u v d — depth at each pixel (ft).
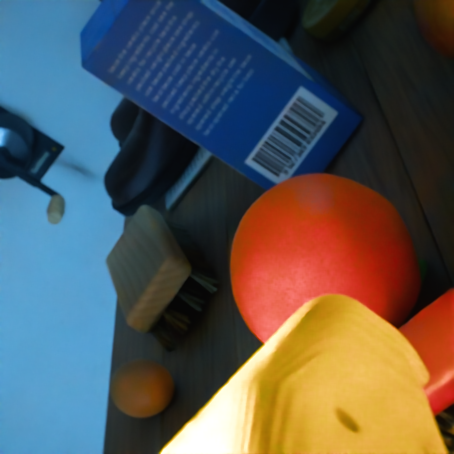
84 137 5.643
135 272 2.935
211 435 0.165
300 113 2.554
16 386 6.421
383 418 0.181
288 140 2.574
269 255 1.703
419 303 1.926
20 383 6.411
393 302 1.719
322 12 3.038
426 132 2.268
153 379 2.597
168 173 3.574
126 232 3.237
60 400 6.479
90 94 5.526
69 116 5.583
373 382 0.190
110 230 5.917
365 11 2.998
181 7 2.427
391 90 2.546
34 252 5.972
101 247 5.968
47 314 6.174
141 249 3.005
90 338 6.262
